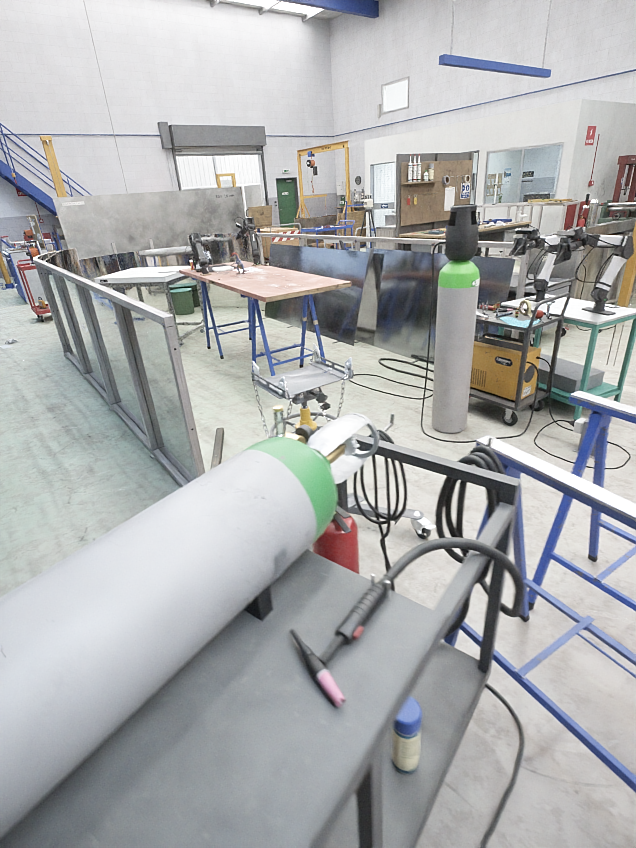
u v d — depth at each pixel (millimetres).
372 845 723
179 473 2681
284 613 804
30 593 570
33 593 569
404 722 1004
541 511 2245
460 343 2722
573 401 1552
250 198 15765
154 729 641
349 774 576
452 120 12937
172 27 12765
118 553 626
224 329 5826
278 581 872
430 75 13039
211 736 627
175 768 595
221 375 4299
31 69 11317
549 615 1710
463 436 2960
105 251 7009
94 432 3378
